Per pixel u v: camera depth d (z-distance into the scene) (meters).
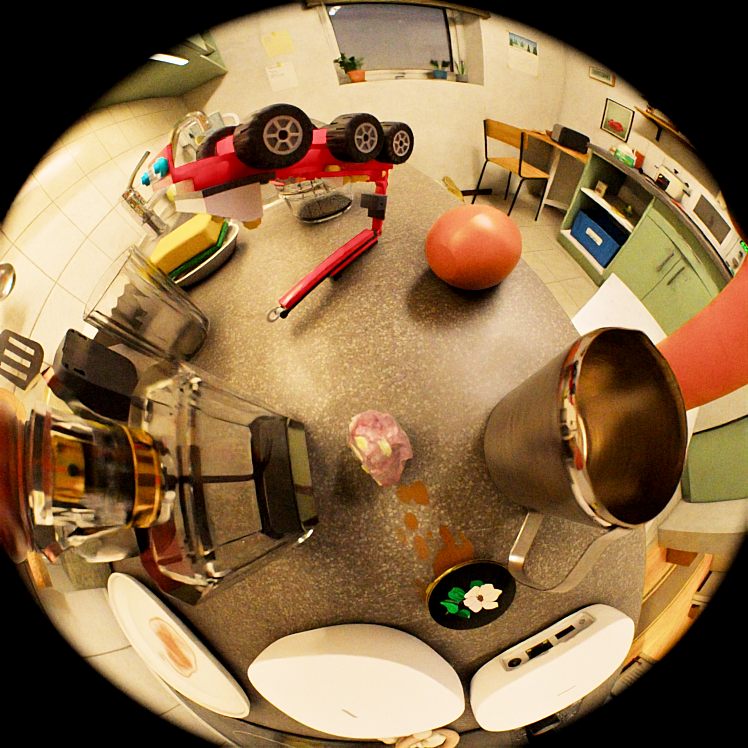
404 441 0.089
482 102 0.694
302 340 0.159
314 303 0.169
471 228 0.104
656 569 0.422
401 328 0.152
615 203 0.712
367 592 0.101
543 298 0.146
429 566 0.103
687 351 0.094
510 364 0.134
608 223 0.900
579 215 0.950
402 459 0.096
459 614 0.080
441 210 0.192
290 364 0.154
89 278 0.216
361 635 0.077
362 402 0.139
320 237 0.198
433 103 0.747
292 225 0.215
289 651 0.066
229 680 0.055
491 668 0.056
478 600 0.082
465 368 0.137
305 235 0.203
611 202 0.714
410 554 0.107
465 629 0.076
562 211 1.410
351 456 0.129
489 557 0.099
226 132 0.054
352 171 0.091
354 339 0.153
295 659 0.059
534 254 1.261
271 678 0.051
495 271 0.116
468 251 0.109
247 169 0.061
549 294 0.146
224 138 0.056
